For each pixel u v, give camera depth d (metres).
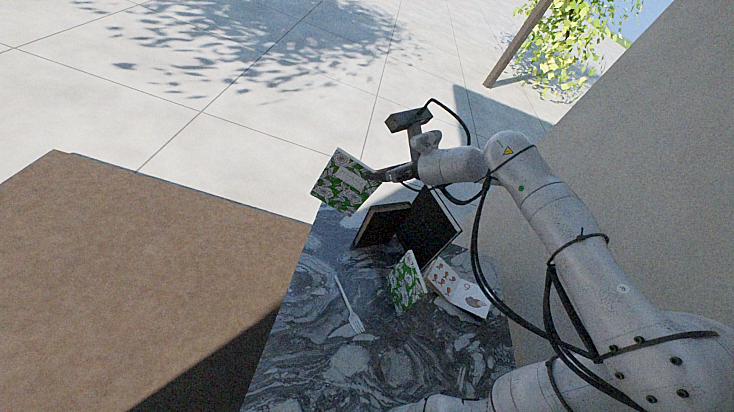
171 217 1.721
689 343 0.235
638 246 0.814
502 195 1.553
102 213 1.607
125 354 1.261
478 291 1.092
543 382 0.376
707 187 0.703
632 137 0.932
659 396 0.244
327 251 1.039
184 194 1.845
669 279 0.721
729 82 0.724
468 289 1.103
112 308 1.349
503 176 0.423
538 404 0.368
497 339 1.034
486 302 1.051
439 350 0.939
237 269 1.651
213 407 1.243
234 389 1.305
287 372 0.766
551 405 0.360
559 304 1.006
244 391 1.312
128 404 1.166
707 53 0.793
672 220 0.753
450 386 0.878
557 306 1.011
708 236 0.673
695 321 0.262
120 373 1.217
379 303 0.976
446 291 1.075
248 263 1.694
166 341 1.336
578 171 1.103
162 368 1.271
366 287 0.998
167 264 1.548
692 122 0.777
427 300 1.043
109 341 1.271
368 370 0.832
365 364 0.840
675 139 0.806
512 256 1.323
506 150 0.420
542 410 0.364
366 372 0.827
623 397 0.281
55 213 1.530
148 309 1.392
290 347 0.806
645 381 0.252
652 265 0.766
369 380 0.817
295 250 1.845
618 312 0.277
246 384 1.330
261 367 0.754
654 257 0.768
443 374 0.894
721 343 0.240
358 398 0.780
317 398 0.751
